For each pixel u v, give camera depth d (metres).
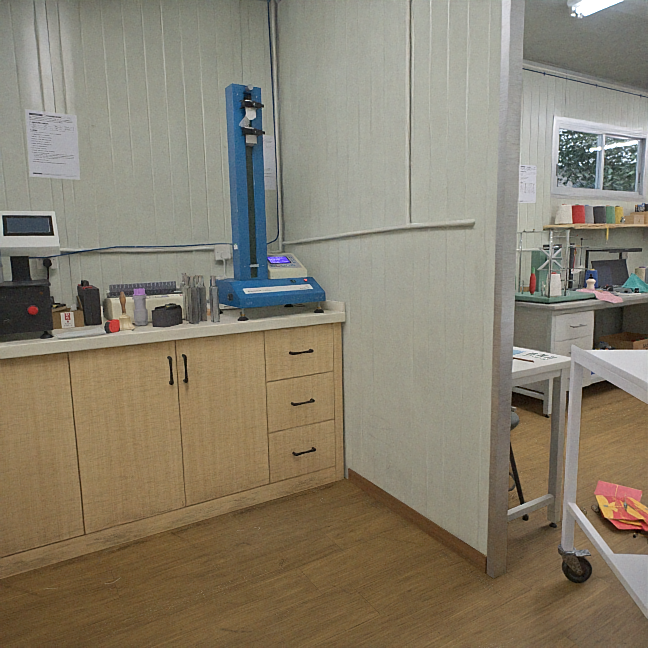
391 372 2.355
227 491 2.433
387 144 2.229
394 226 2.210
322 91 2.631
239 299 2.365
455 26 1.844
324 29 2.564
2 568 1.987
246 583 1.932
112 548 2.176
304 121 2.813
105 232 2.636
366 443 2.585
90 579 1.975
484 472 1.924
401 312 2.253
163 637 1.673
